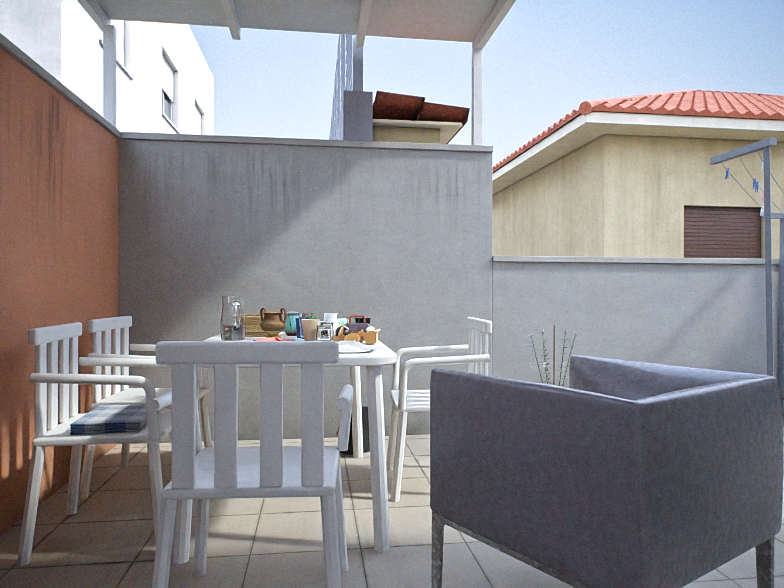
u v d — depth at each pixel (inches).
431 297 156.04
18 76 96.15
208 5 142.68
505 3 134.85
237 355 61.54
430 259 155.96
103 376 82.53
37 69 101.02
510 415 59.22
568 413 53.54
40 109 103.87
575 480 52.74
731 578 77.88
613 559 49.76
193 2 141.22
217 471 61.84
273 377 62.20
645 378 72.77
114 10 145.35
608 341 162.99
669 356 165.52
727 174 144.55
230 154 148.74
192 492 61.70
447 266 156.60
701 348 166.87
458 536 91.04
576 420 52.82
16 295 95.65
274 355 61.81
